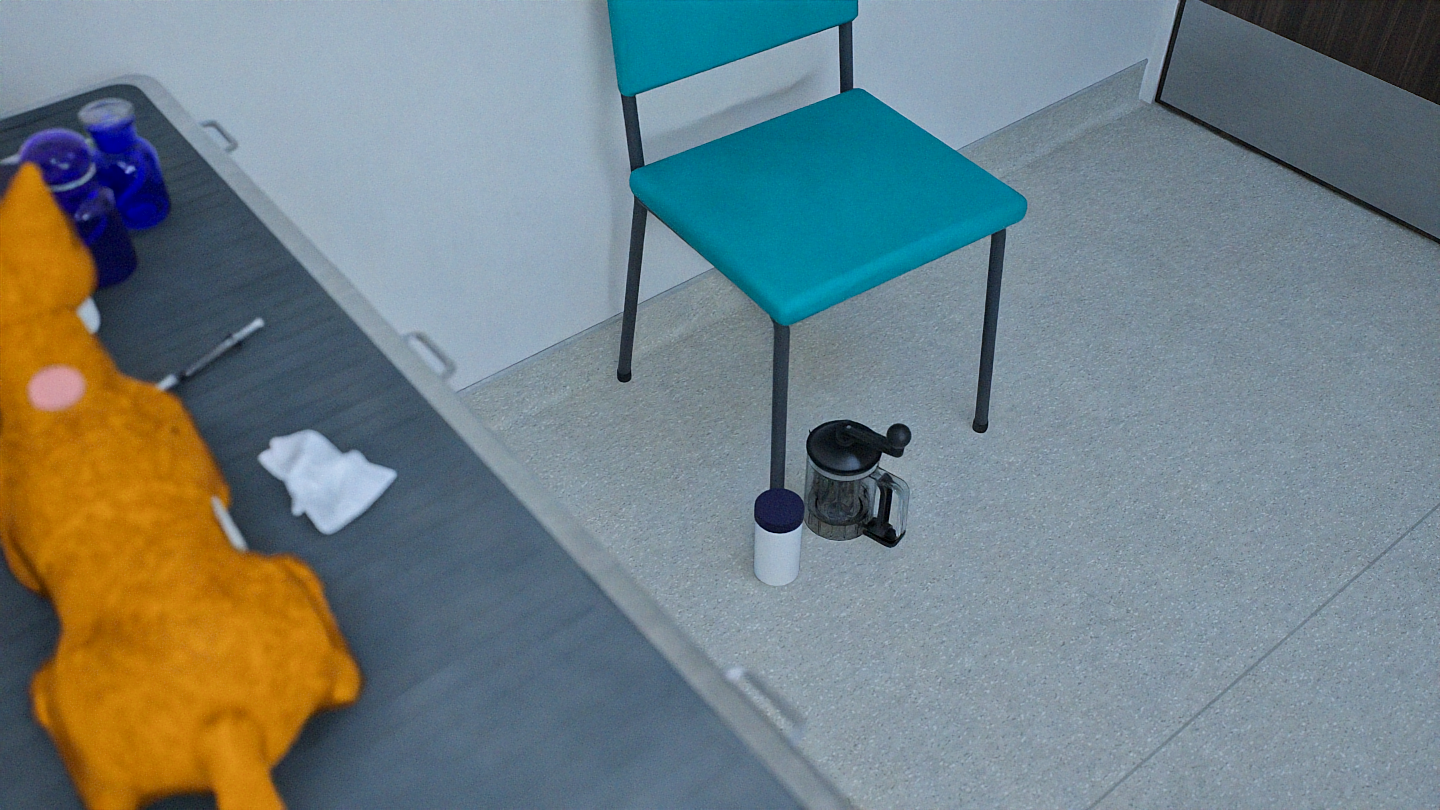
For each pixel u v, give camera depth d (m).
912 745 1.755
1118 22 2.741
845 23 2.027
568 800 0.780
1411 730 1.772
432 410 1.025
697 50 1.876
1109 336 2.371
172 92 1.529
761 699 1.808
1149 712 1.793
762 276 1.736
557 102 1.905
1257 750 1.749
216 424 1.012
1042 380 2.285
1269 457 2.148
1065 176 2.749
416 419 1.018
